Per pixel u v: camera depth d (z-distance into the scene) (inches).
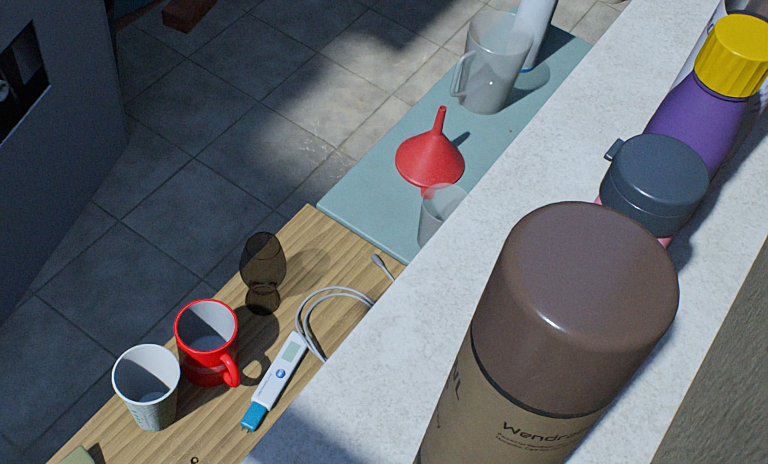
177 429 41.21
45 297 81.19
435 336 21.26
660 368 21.24
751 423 13.36
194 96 98.80
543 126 26.02
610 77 27.62
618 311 10.68
